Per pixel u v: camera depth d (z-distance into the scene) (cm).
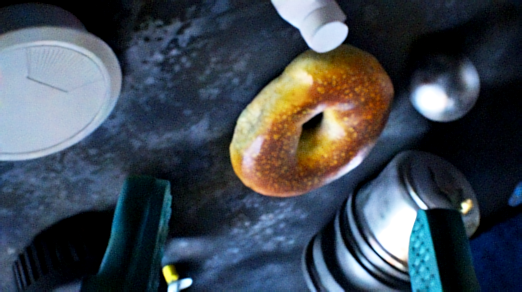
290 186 37.4
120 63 28.4
